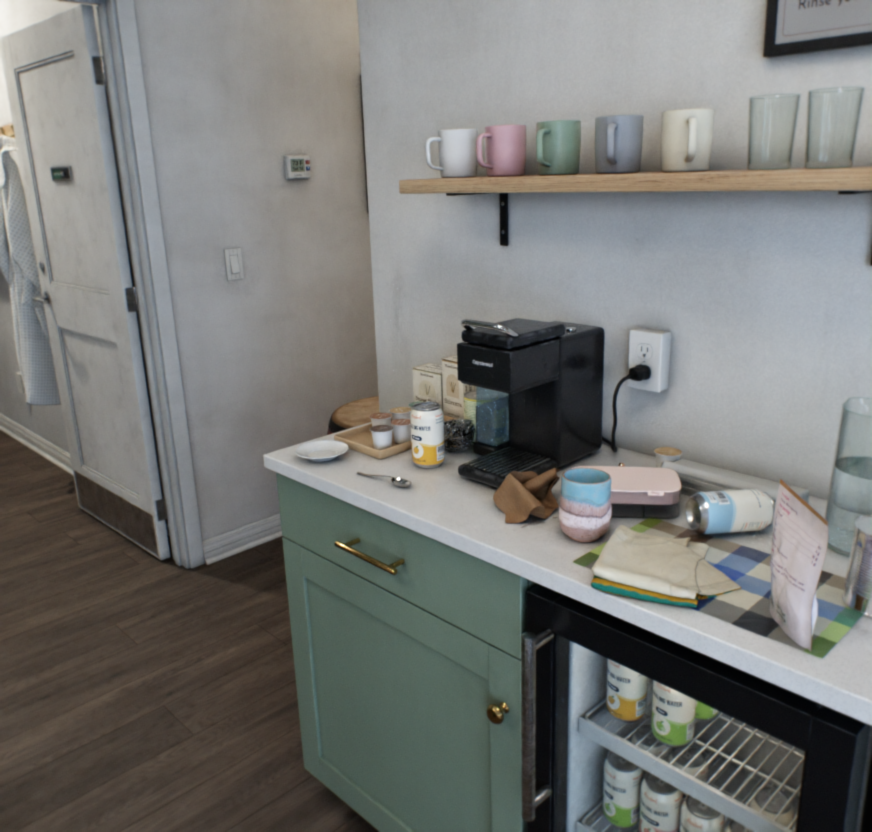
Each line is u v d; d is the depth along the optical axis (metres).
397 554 1.454
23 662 2.549
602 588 1.089
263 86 2.978
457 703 1.437
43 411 4.384
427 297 1.978
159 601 2.890
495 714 1.304
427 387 1.897
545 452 1.535
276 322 3.205
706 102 1.369
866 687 0.881
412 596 1.449
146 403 3.016
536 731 1.288
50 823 1.904
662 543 1.187
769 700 0.970
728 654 0.973
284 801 1.946
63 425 4.193
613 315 1.599
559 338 1.464
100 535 3.447
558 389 1.483
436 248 1.917
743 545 1.216
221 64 2.848
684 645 1.018
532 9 1.578
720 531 1.230
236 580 3.022
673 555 1.153
